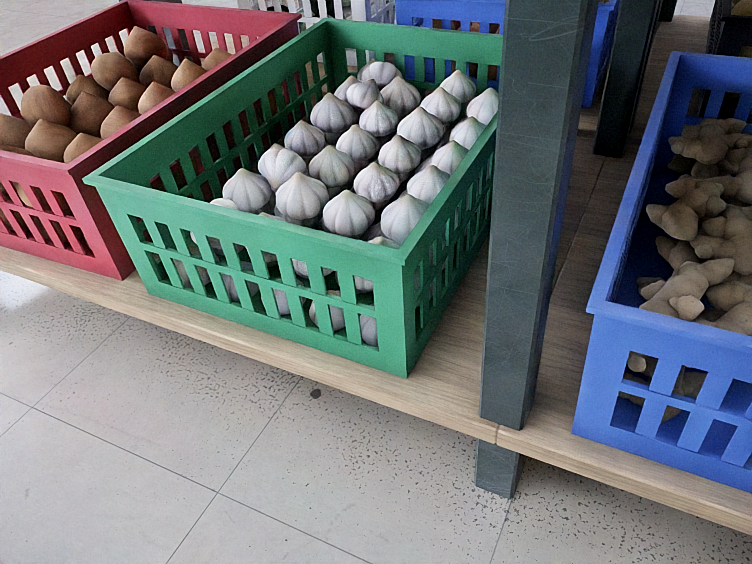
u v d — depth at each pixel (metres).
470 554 0.614
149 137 0.695
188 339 0.869
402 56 0.939
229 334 0.688
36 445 0.749
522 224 0.417
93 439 0.750
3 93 0.934
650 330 0.442
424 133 0.767
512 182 0.399
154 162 0.703
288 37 0.982
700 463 0.511
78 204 0.695
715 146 0.695
